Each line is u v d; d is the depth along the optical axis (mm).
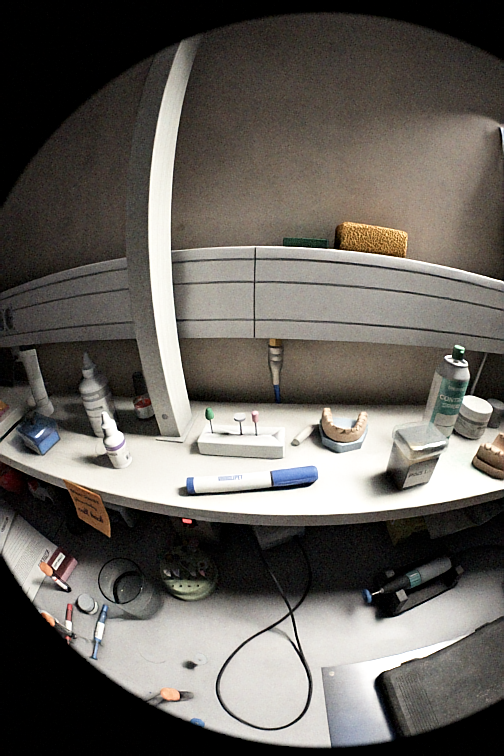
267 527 380
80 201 241
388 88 224
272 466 286
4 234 201
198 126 232
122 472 237
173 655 179
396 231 288
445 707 114
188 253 268
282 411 390
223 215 302
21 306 240
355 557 375
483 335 349
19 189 171
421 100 233
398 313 326
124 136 210
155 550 328
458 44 149
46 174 187
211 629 234
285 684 176
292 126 253
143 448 279
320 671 198
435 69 196
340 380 427
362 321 327
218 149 256
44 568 157
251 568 340
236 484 240
